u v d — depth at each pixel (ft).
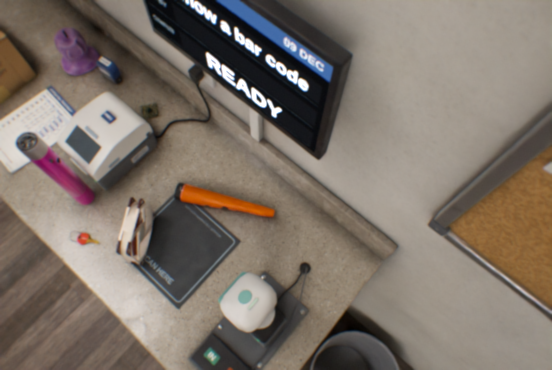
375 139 2.281
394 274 3.525
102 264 3.222
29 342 5.768
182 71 3.526
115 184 3.466
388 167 2.393
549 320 2.387
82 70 3.804
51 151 2.729
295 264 3.264
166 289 3.160
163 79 3.794
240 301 2.514
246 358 2.987
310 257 3.288
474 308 2.941
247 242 3.317
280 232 3.355
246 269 3.239
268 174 3.538
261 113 2.434
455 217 2.151
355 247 3.328
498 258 2.202
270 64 1.970
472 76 1.552
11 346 5.743
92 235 3.303
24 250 6.230
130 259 3.031
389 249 3.041
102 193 3.433
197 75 3.091
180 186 3.322
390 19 1.623
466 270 2.630
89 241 3.272
